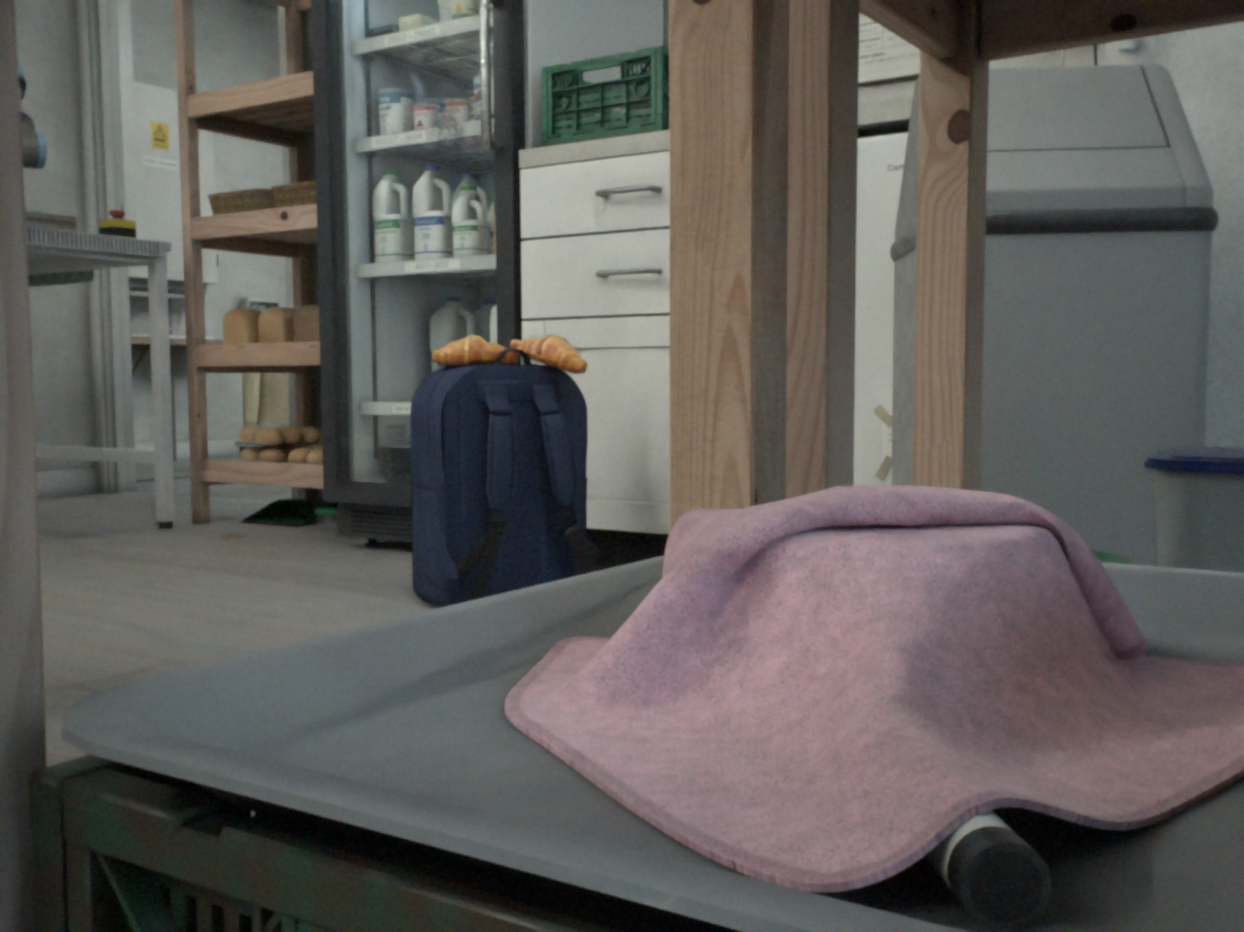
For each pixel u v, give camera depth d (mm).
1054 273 1587
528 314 2624
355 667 395
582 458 2307
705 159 694
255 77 6858
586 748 339
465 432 2165
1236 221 1870
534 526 2256
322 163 2933
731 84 682
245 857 278
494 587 2216
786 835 265
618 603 518
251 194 3418
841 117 767
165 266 3424
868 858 242
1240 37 1854
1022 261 1589
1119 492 1602
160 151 6100
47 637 1999
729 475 698
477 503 2186
